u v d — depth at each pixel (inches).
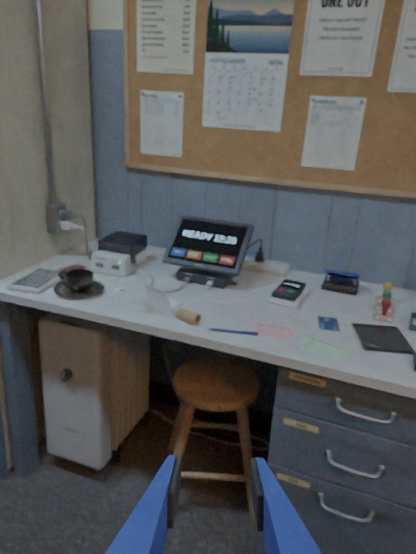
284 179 65.01
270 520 5.39
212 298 58.17
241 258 59.78
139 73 67.88
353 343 49.31
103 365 61.78
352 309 57.28
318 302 58.70
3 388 64.83
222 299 58.04
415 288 64.20
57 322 61.45
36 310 68.21
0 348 62.85
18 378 63.71
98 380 61.65
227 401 58.46
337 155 61.73
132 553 4.54
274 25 59.62
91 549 59.00
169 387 84.51
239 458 74.47
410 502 47.08
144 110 69.28
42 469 70.60
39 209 65.02
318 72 59.49
